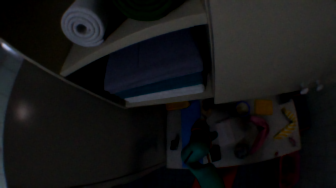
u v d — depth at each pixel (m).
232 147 0.715
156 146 0.733
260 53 0.145
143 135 0.613
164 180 1.556
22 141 0.113
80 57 0.193
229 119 0.770
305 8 0.055
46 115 0.191
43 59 0.176
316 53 0.109
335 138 0.299
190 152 0.357
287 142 0.564
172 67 0.264
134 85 0.321
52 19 0.181
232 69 0.191
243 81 0.231
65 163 0.207
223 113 0.820
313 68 0.151
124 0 0.112
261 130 0.668
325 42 0.077
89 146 0.300
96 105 0.360
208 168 0.305
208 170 0.300
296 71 0.176
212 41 0.145
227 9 0.091
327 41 0.072
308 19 0.064
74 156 0.241
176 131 0.890
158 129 0.803
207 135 0.429
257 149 0.631
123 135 0.466
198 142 0.357
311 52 0.112
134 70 0.297
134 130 0.546
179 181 1.487
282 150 0.562
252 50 0.142
